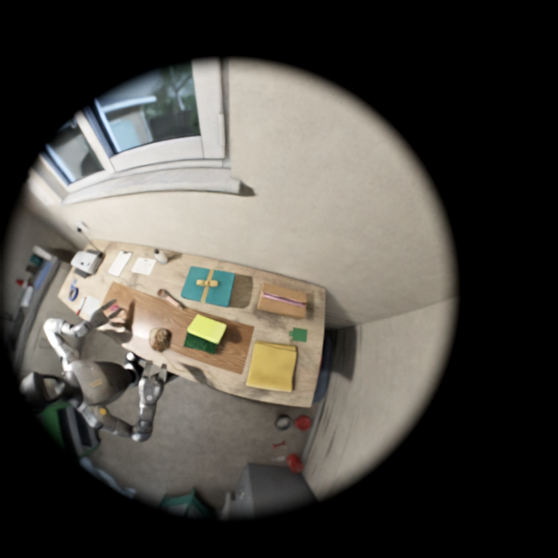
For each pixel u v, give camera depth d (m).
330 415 0.846
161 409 1.101
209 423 1.054
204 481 0.737
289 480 0.591
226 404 1.136
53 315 0.881
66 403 0.735
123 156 0.299
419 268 0.263
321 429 0.843
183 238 0.628
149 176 0.360
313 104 0.104
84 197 0.403
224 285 0.575
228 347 0.547
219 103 0.162
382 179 0.156
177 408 1.114
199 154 0.293
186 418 1.072
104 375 0.394
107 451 0.781
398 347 0.514
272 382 0.462
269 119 0.156
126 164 0.330
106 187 0.382
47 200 0.449
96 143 0.234
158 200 0.430
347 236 0.339
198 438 0.980
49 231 0.895
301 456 0.822
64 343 0.344
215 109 0.175
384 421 0.375
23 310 0.610
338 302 0.742
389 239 0.264
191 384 1.221
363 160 0.150
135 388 1.179
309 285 0.644
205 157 0.300
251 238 0.510
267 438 0.961
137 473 0.706
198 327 0.527
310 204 0.304
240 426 1.035
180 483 0.706
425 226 0.159
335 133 0.134
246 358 0.527
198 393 1.184
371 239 0.301
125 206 0.482
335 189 0.238
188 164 0.344
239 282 0.660
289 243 0.469
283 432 0.976
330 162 0.190
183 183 0.322
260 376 0.481
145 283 0.676
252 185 0.312
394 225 0.222
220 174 0.322
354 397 0.708
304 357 0.514
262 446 0.925
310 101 0.102
